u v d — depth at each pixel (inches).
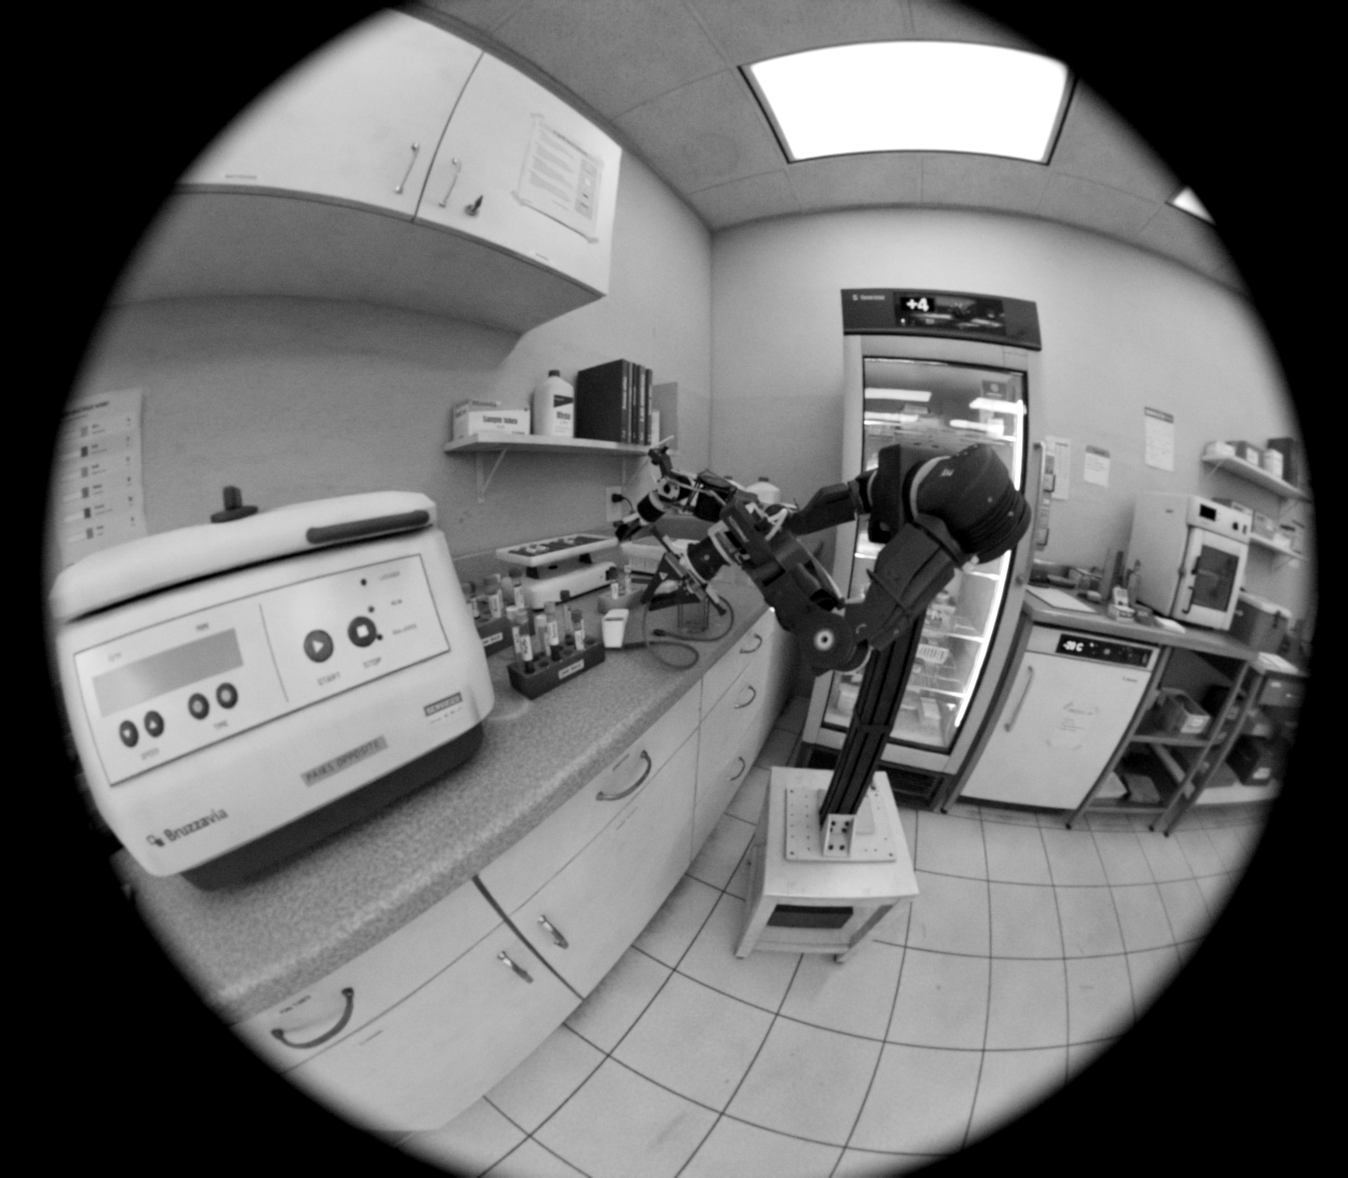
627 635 24.29
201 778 2.67
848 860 20.59
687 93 20.78
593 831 16.33
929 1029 10.87
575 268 21.14
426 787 9.91
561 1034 14.51
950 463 11.74
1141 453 27.01
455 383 26.50
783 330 58.62
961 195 28.32
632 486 52.94
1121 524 32.50
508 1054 8.85
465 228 13.01
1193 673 22.27
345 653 7.12
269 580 5.69
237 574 4.97
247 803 3.67
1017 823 31.91
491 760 12.00
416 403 23.80
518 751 12.74
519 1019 10.46
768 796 30.44
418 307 20.43
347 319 15.99
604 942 18.82
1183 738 14.50
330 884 4.88
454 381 26.35
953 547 10.99
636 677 19.05
